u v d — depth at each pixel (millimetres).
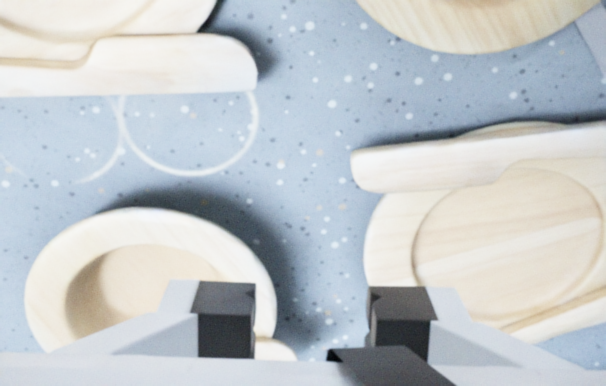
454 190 380
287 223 396
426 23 306
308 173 380
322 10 335
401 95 358
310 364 92
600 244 397
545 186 381
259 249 405
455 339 120
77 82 329
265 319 390
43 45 326
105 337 115
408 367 86
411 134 369
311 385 86
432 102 360
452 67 351
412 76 353
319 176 381
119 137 366
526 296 419
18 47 326
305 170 379
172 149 370
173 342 121
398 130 368
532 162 364
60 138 365
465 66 351
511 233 396
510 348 115
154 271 401
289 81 353
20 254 402
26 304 379
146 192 383
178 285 137
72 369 88
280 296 423
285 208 391
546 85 357
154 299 411
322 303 426
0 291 415
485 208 387
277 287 419
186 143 369
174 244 362
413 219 381
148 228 357
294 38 341
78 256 364
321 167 378
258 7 333
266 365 91
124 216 353
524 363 109
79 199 385
